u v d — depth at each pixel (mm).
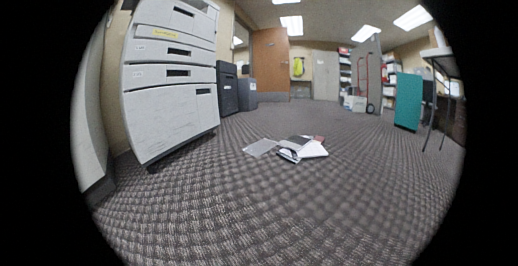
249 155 523
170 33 274
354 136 673
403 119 690
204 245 130
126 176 217
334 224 179
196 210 221
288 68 2482
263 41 2385
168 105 380
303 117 1233
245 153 541
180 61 392
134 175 251
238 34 3017
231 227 193
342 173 356
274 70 2575
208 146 605
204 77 573
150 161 302
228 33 1528
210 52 569
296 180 357
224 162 463
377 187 240
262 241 163
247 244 154
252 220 218
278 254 131
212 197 278
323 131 797
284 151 520
